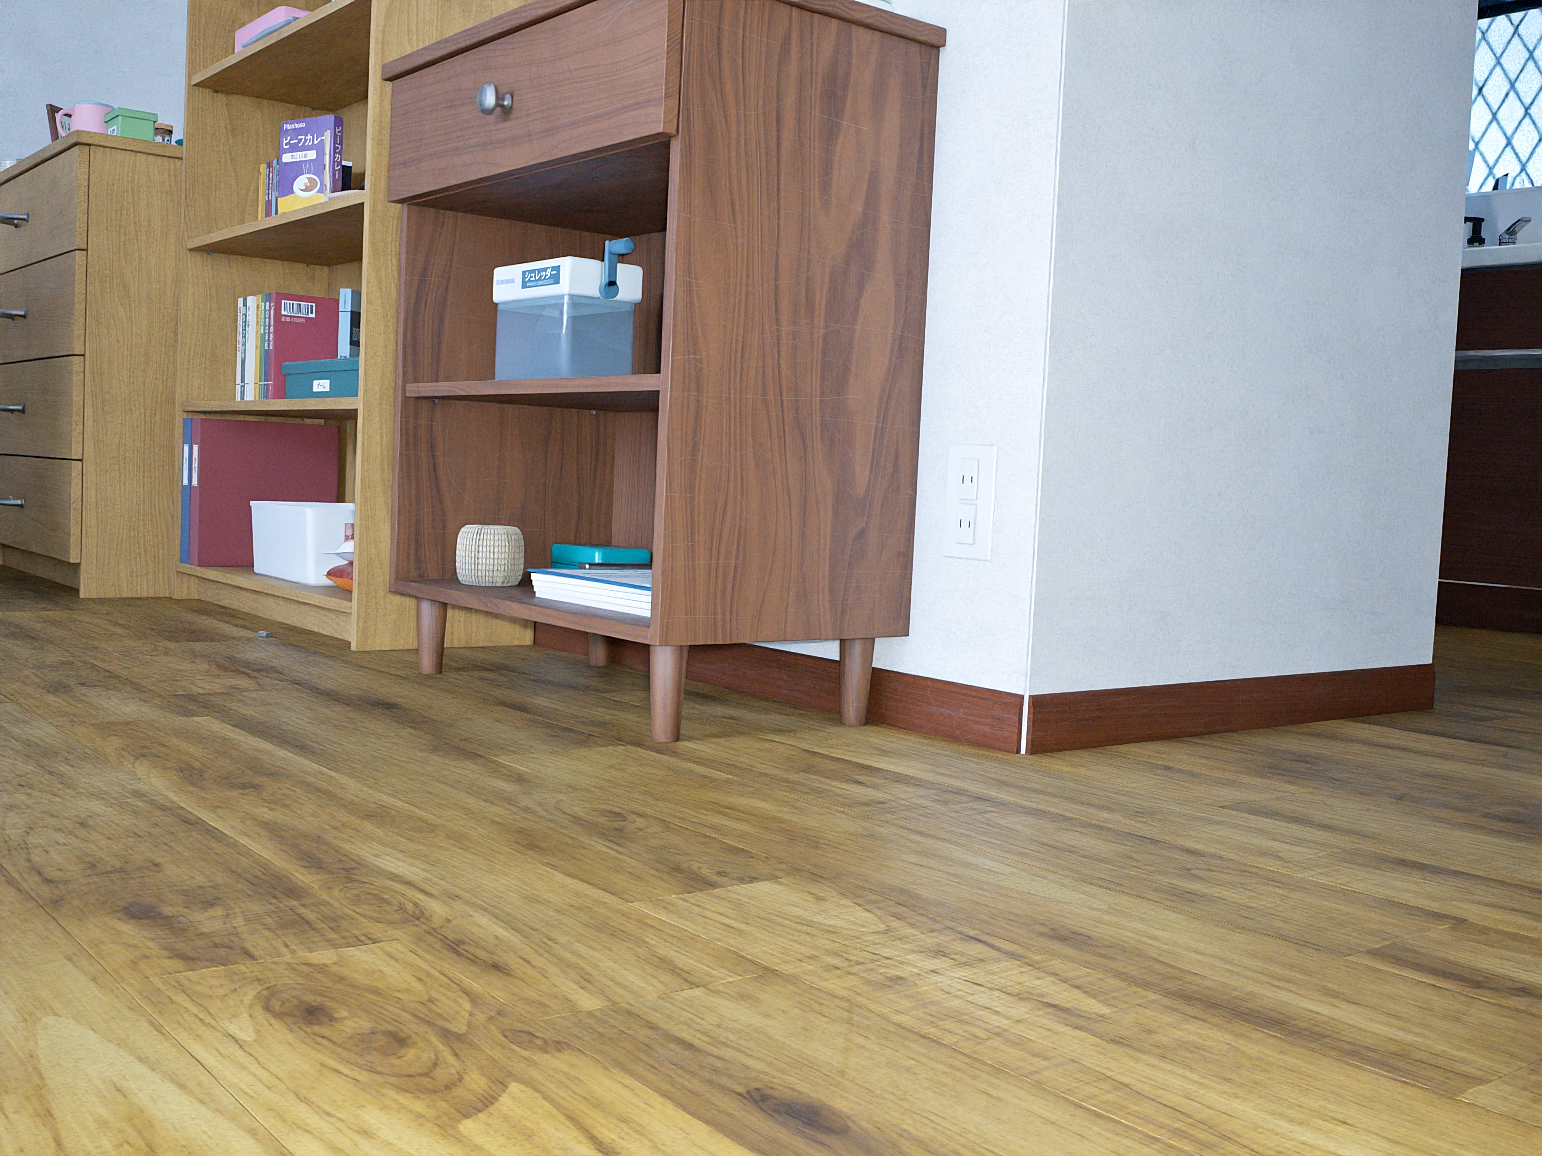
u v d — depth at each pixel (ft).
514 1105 2.115
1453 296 6.600
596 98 4.992
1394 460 6.406
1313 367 5.978
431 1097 2.128
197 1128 1.988
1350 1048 2.482
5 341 9.933
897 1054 2.374
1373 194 6.144
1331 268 6.000
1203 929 3.136
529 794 4.126
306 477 9.017
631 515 6.851
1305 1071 2.373
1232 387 5.660
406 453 6.323
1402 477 6.457
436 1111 2.082
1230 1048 2.461
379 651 7.004
